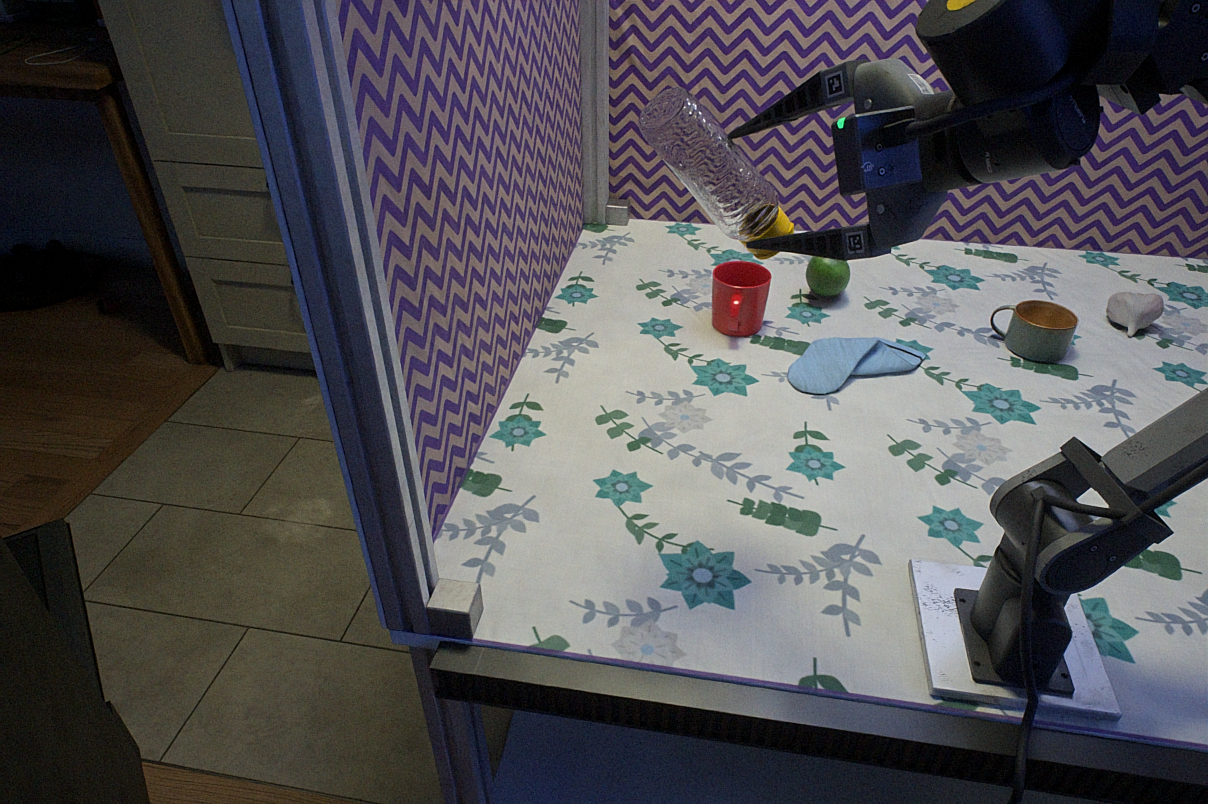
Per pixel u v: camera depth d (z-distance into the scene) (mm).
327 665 1599
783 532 837
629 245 1392
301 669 1591
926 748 656
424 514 687
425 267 738
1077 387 1049
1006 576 666
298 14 428
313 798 1383
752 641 727
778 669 703
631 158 1420
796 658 712
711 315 1172
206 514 1942
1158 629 738
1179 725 660
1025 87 407
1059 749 647
